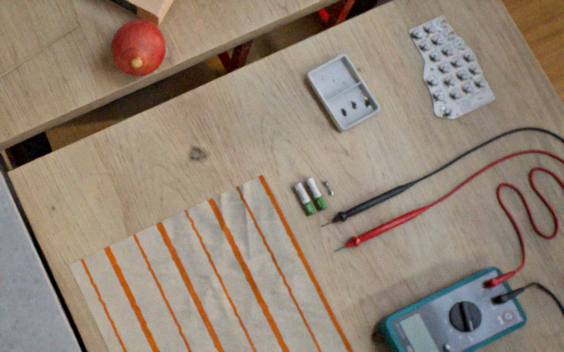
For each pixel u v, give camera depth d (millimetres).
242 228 1122
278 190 1135
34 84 1162
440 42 1180
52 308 899
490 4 1194
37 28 1179
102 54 1172
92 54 1172
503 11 1192
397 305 1104
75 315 1097
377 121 1156
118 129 1150
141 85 1187
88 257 1112
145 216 1125
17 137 1157
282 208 1129
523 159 1147
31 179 1134
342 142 1150
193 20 1184
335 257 1116
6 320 896
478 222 1128
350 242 1111
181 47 1176
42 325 895
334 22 1706
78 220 1123
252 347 1090
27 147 1284
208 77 1842
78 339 1223
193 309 1099
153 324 1095
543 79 1172
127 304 1100
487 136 1154
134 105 1827
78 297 1102
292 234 1121
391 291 1108
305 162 1143
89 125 1817
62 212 1125
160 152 1144
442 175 1141
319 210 1129
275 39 2033
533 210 1133
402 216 1117
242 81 1166
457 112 1159
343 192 1135
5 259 910
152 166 1140
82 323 1095
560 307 1104
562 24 2050
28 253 911
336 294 1106
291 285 1107
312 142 1149
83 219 1123
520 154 1149
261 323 1096
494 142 1152
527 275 1114
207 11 1187
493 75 1172
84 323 1095
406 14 1190
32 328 895
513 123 1158
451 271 1114
